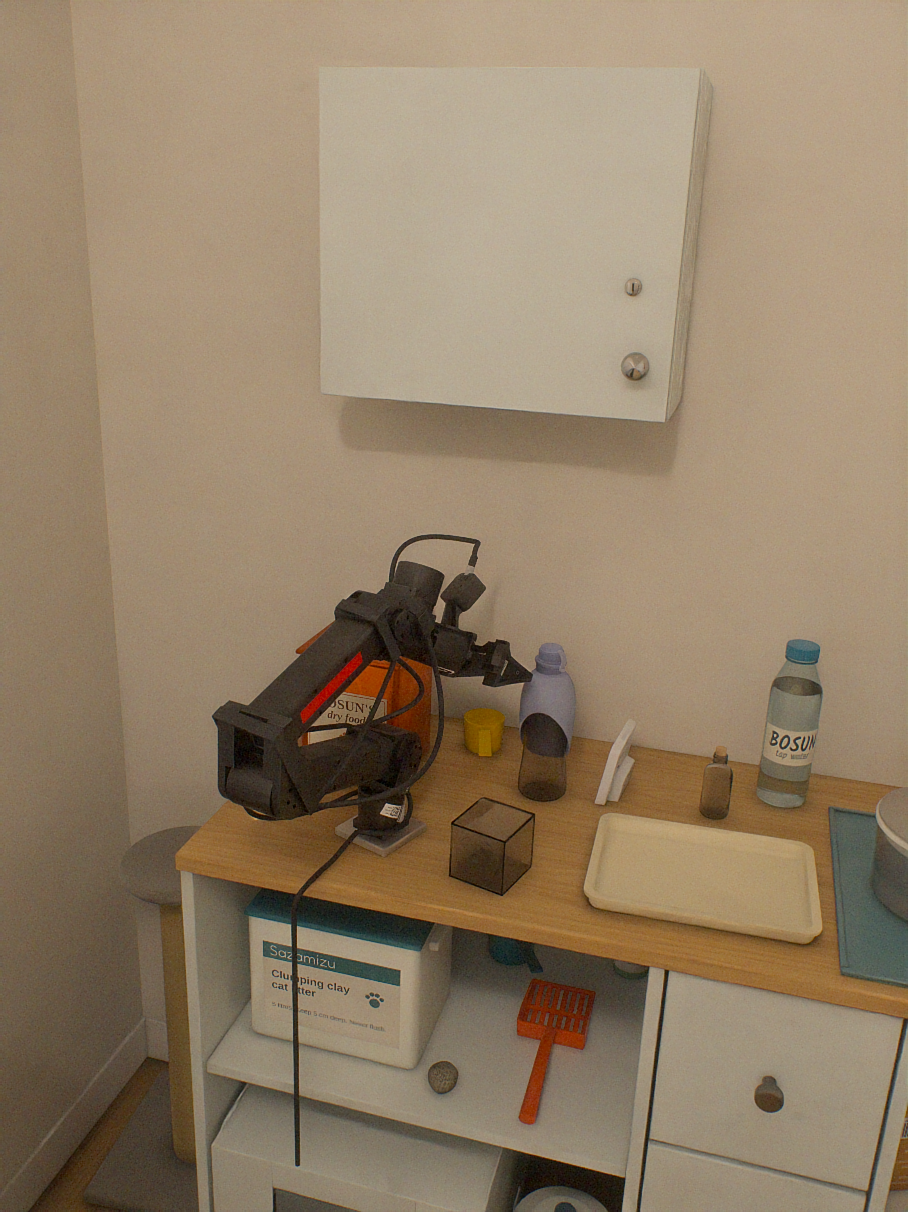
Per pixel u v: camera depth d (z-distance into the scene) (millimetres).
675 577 1623
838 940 1259
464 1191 1487
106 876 2004
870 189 1395
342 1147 1549
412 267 1375
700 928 1278
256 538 1796
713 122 1421
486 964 1735
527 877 1364
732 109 1410
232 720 1152
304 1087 1480
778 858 1419
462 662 1415
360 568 1761
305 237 1617
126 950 2109
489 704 1773
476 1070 1519
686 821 1506
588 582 1663
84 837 1917
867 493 1511
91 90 1636
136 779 2022
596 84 1252
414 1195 1478
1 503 1594
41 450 1668
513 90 1278
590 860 1366
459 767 1630
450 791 1561
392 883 1342
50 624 1745
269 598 1824
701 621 1633
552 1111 1454
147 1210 1870
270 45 1544
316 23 1518
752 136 1414
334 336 1431
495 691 1763
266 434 1733
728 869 1390
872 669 1585
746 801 1564
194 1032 1490
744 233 1452
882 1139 1250
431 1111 1447
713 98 1412
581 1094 1484
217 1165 1555
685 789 1591
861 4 1336
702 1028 1266
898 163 1378
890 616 1555
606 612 1670
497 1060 1538
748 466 1544
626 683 1697
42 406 1658
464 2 1458
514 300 1353
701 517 1585
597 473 1607
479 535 1687
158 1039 2202
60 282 1662
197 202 1645
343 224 1382
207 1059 1520
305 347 1670
